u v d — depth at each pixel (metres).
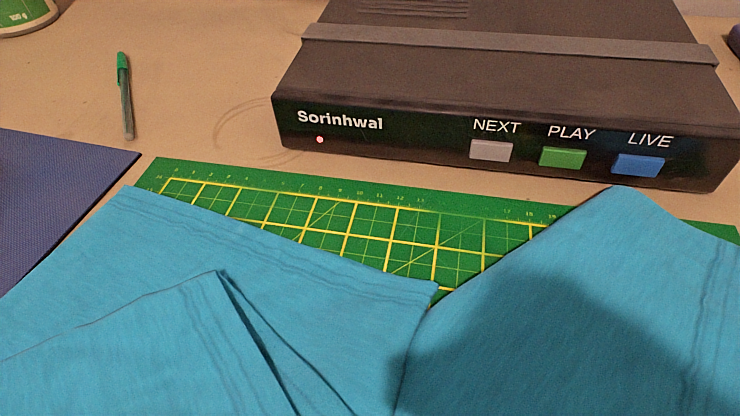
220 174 0.281
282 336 0.198
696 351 0.180
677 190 0.259
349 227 0.247
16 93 0.366
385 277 0.215
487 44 0.290
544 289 0.195
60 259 0.235
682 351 0.180
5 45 0.426
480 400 0.170
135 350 0.192
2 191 0.280
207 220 0.248
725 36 0.376
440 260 0.229
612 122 0.232
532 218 0.245
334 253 0.235
